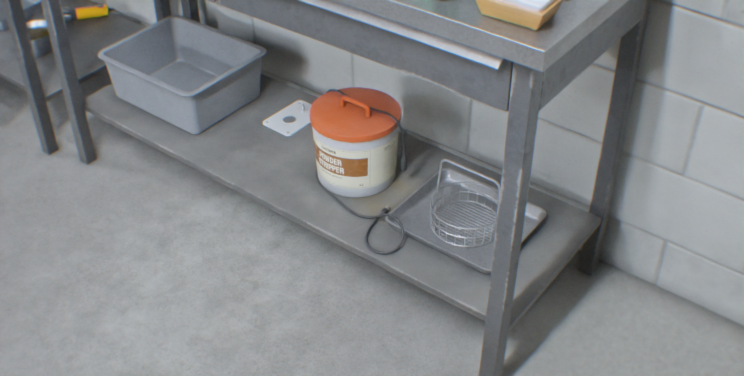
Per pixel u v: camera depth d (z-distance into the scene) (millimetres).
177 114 2363
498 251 1634
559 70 1455
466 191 2101
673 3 1742
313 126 2070
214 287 2185
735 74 1731
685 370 1938
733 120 1789
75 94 2467
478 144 2317
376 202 2129
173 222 2391
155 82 2316
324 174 2141
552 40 1323
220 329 2070
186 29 2625
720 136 1830
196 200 2468
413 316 2097
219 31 2545
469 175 2211
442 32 1405
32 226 2384
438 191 2059
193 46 2641
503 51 1346
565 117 2083
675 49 1795
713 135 1840
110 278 2213
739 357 1963
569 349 2001
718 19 1699
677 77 1827
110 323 2086
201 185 2523
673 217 2023
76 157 2649
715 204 1925
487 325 1769
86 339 2044
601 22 1450
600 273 2204
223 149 2319
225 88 2378
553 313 2095
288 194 2159
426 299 2142
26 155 2664
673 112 1878
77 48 2804
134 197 2483
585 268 2193
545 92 1440
